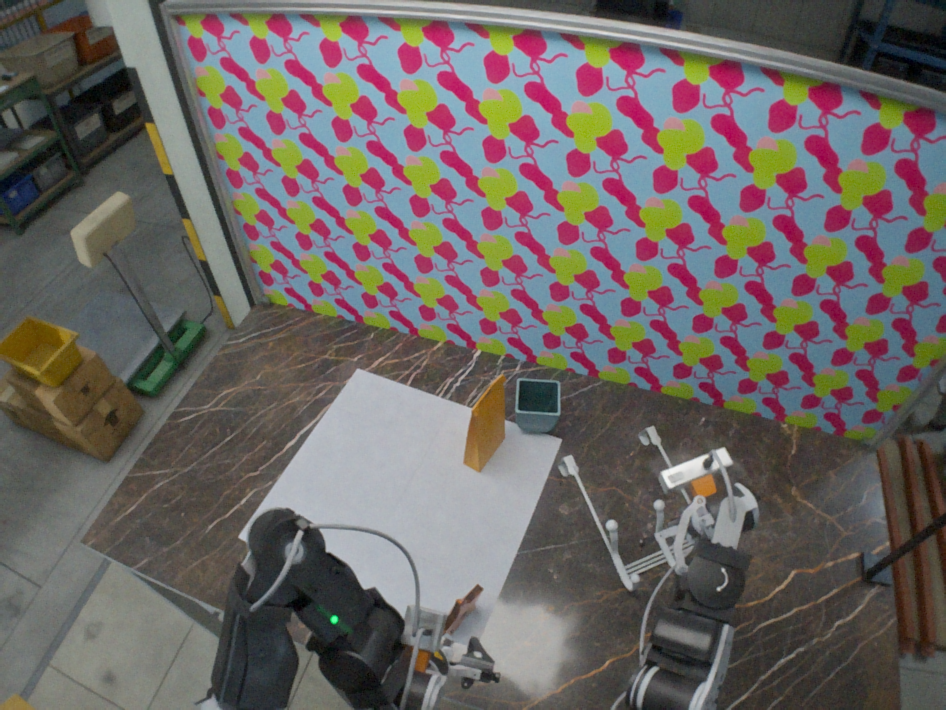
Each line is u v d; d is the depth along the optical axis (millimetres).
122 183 3365
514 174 958
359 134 989
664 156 847
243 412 1207
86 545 988
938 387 1984
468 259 1133
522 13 738
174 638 1581
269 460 1127
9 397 1950
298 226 1209
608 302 1102
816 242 860
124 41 1495
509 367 1292
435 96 892
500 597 946
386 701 496
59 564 1716
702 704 505
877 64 2493
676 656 545
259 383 1261
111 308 2423
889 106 669
